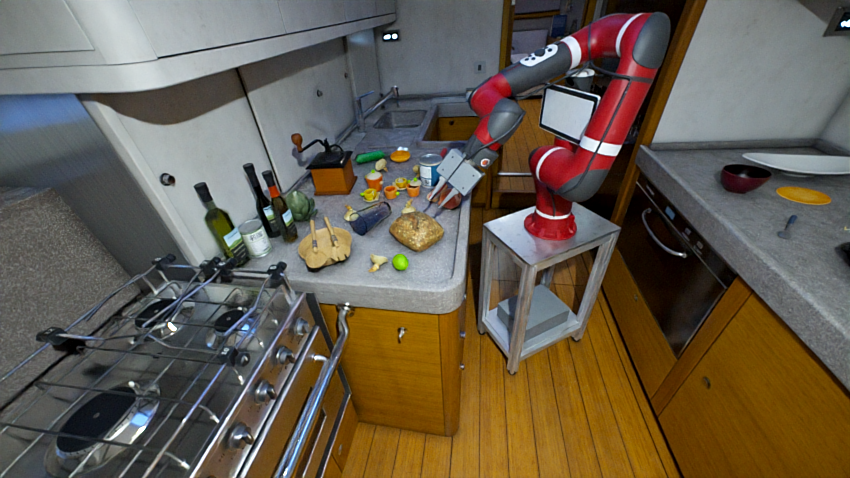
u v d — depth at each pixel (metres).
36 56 0.651
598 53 0.926
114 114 0.757
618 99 0.853
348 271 1.003
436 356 1.070
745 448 0.939
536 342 1.594
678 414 1.220
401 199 1.341
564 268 2.203
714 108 1.395
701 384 1.106
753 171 1.175
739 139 1.447
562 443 1.363
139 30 0.627
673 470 1.270
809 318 0.760
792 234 0.974
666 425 1.291
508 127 0.850
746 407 0.936
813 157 1.254
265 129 1.282
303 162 1.571
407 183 1.428
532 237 1.311
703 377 1.094
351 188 1.445
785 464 0.825
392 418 1.409
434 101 2.581
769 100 1.349
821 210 1.054
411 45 2.519
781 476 0.834
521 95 4.977
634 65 0.816
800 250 0.918
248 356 0.653
